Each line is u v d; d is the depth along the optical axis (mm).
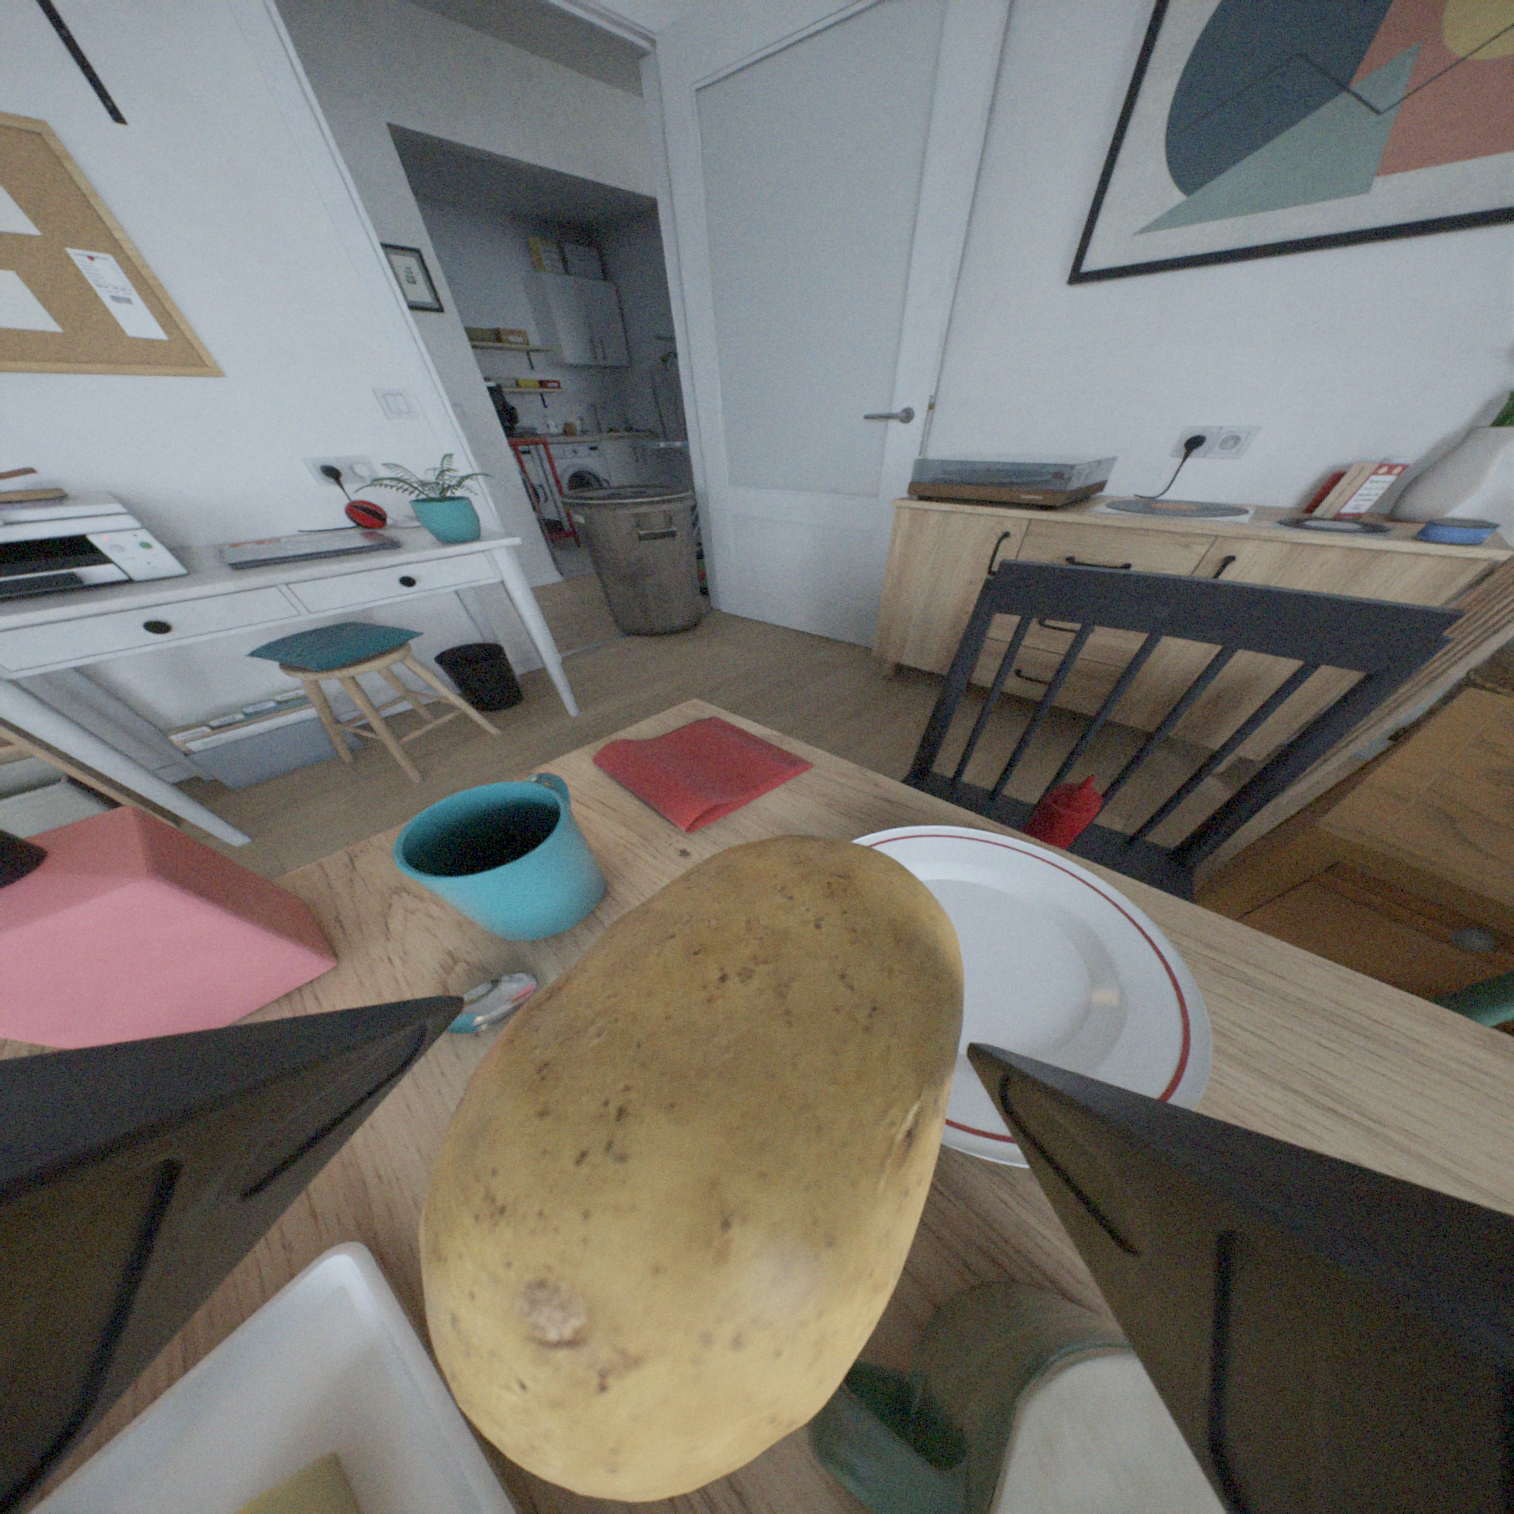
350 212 1140
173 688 1372
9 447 1011
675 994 68
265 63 974
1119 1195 51
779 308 1572
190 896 207
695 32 1266
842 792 395
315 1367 155
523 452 3902
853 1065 63
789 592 2307
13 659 856
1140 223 1097
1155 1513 95
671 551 2086
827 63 1174
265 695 1522
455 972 272
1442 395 1006
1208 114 965
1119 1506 96
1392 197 903
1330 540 952
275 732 1430
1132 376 1264
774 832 359
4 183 868
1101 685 1408
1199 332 1152
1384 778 586
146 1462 141
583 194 3238
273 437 1251
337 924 299
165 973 215
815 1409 51
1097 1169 55
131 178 949
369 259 1196
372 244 1190
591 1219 50
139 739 1380
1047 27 1027
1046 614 585
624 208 3466
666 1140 54
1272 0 862
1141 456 1348
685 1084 58
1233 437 1220
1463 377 980
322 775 1495
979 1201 189
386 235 1977
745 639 2349
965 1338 141
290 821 1324
